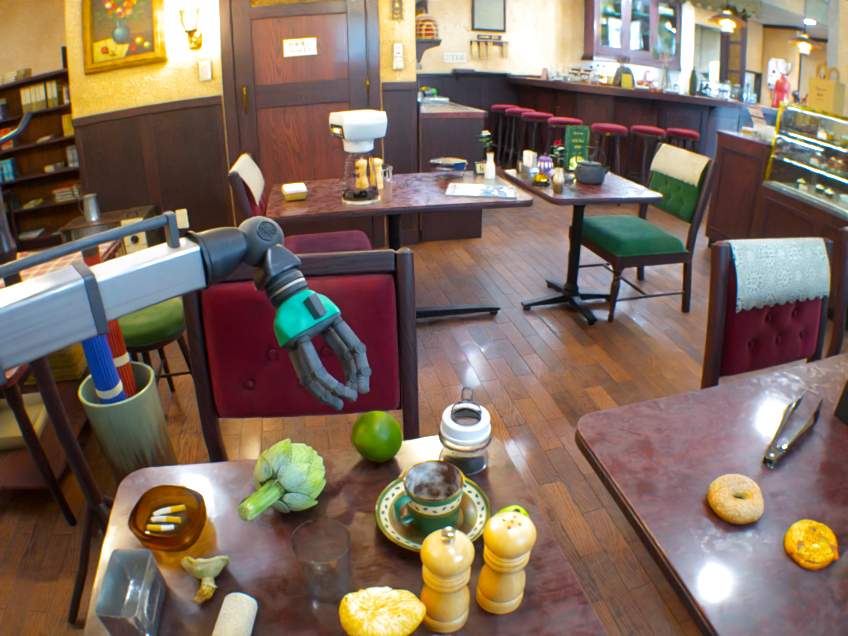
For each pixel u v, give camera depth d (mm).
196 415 1908
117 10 2541
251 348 1069
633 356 2237
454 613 493
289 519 662
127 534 616
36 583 1142
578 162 2414
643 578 1218
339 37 2932
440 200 2089
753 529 590
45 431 1509
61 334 551
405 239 3551
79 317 564
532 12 5717
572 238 2550
